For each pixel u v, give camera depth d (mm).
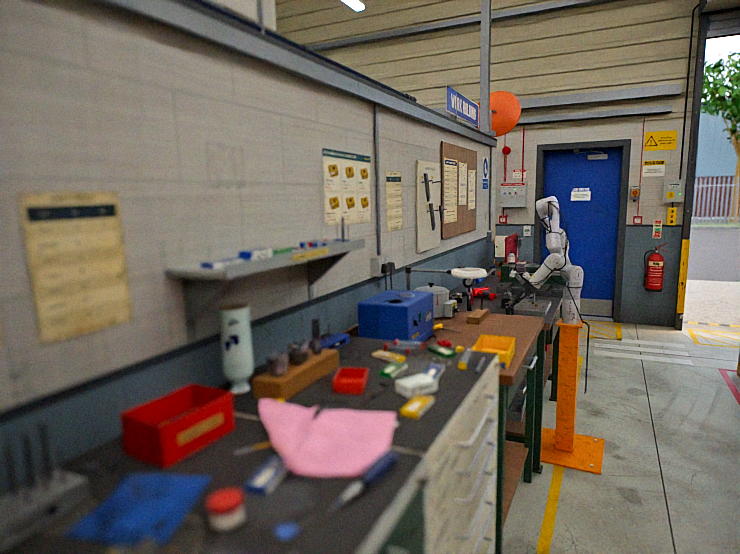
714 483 2595
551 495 2523
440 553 1149
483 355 1632
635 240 5589
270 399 1300
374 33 6552
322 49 6850
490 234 4424
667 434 3126
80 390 1051
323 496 882
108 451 1058
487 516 1627
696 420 3307
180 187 1267
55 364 1001
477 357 1614
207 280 1254
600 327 5617
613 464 2797
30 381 959
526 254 6130
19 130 918
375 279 2361
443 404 1258
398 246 2598
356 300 2193
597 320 5909
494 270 4083
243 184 1482
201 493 899
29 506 809
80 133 1022
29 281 947
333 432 1102
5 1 886
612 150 5698
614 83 5442
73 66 1002
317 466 974
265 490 889
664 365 4356
